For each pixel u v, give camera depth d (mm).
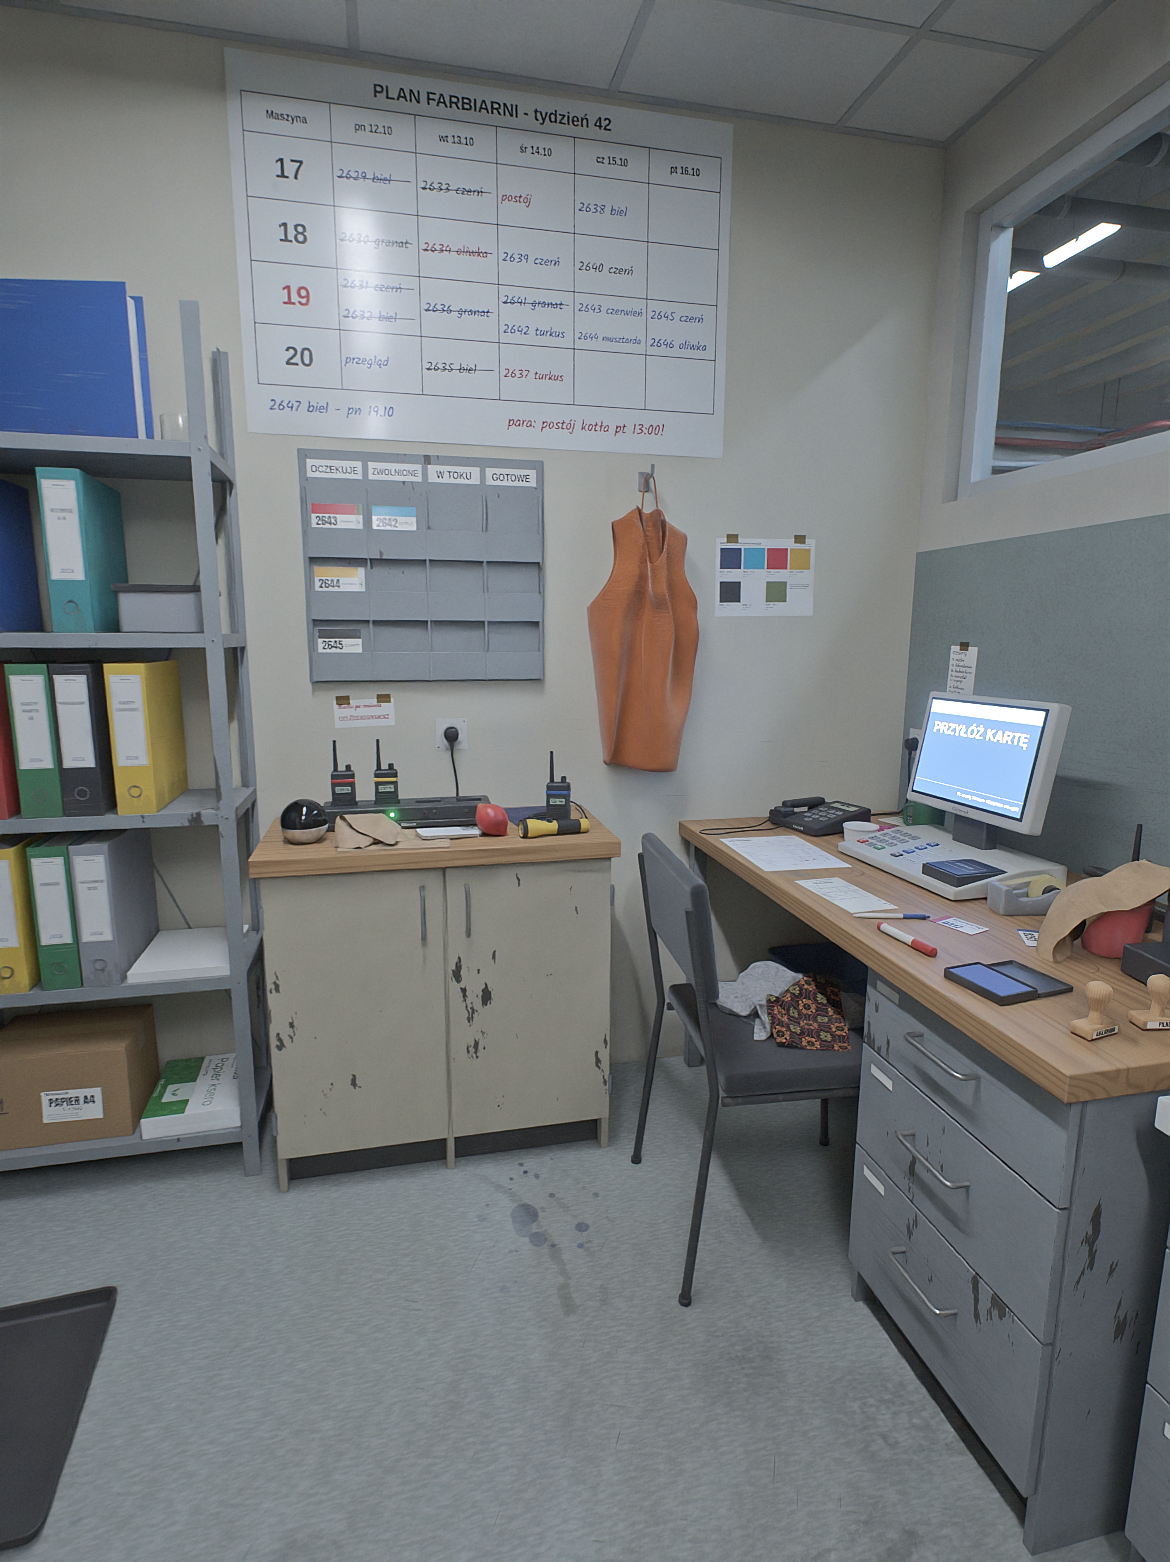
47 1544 1145
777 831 2203
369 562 2017
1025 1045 1055
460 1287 1599
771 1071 1524
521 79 1919
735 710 2331
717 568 2247
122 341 1663
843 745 2426
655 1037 1912
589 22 1745
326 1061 1818
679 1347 1466
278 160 1853
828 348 2211
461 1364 1430
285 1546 1144
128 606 1701
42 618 1907
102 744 1725
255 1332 1494
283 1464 1257
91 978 1774
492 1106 1927
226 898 1802
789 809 2262
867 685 2410
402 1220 1781
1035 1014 1141
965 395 2215
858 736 2432
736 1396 1372
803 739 2394
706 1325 1513
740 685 2321
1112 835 1752
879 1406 1356
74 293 1643
